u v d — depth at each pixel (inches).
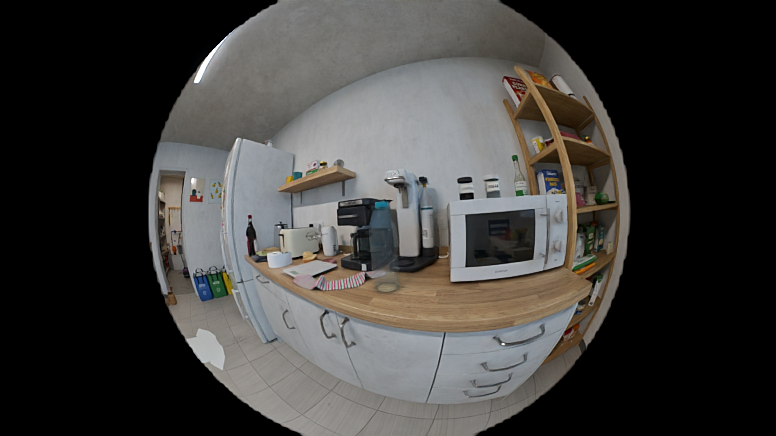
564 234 9.62
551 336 4.98
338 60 28.41
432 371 10.72
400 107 34.02
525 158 21.77
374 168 36.66
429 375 10.79
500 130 24.83
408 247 27.26
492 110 25.01
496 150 25.70
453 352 10.16
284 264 23.98
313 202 44.92
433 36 19.41
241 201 29.58
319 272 20.99
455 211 15.76
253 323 23.91
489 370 6.89
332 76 35.32
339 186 40.74
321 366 19.29
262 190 36.93
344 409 9.28
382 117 35.97
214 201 48.48
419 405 11.19
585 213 14.10
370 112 37.43
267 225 38.40
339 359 16.43
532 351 5.80
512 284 11.85
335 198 41.25
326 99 45.40
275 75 25.03
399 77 33.97
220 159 49.87
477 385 7.73
